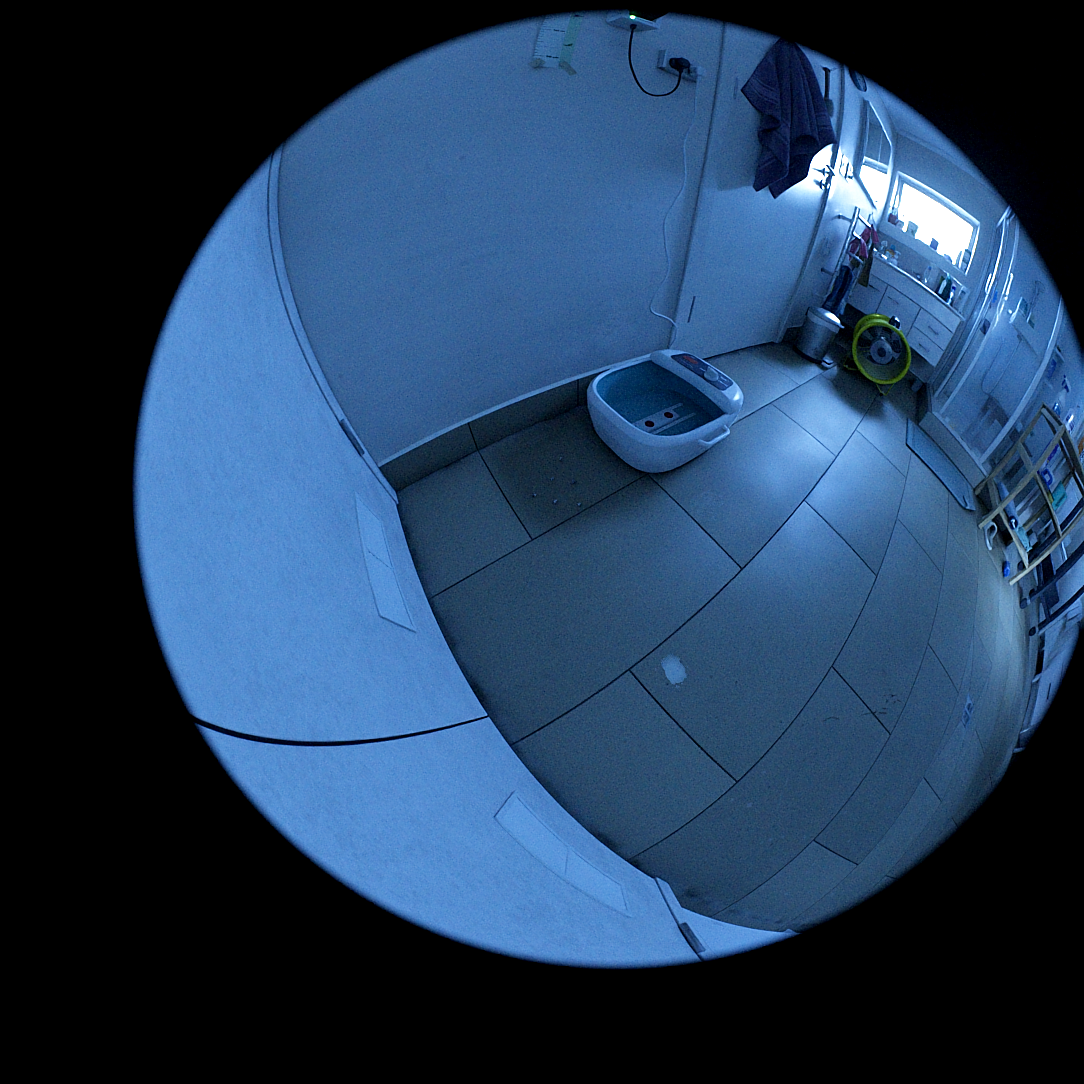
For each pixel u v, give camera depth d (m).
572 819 0.251
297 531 0.161
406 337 0.398
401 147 0.128
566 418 0.785
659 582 0.537
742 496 0.678
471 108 0.125
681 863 0.199
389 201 0.199
